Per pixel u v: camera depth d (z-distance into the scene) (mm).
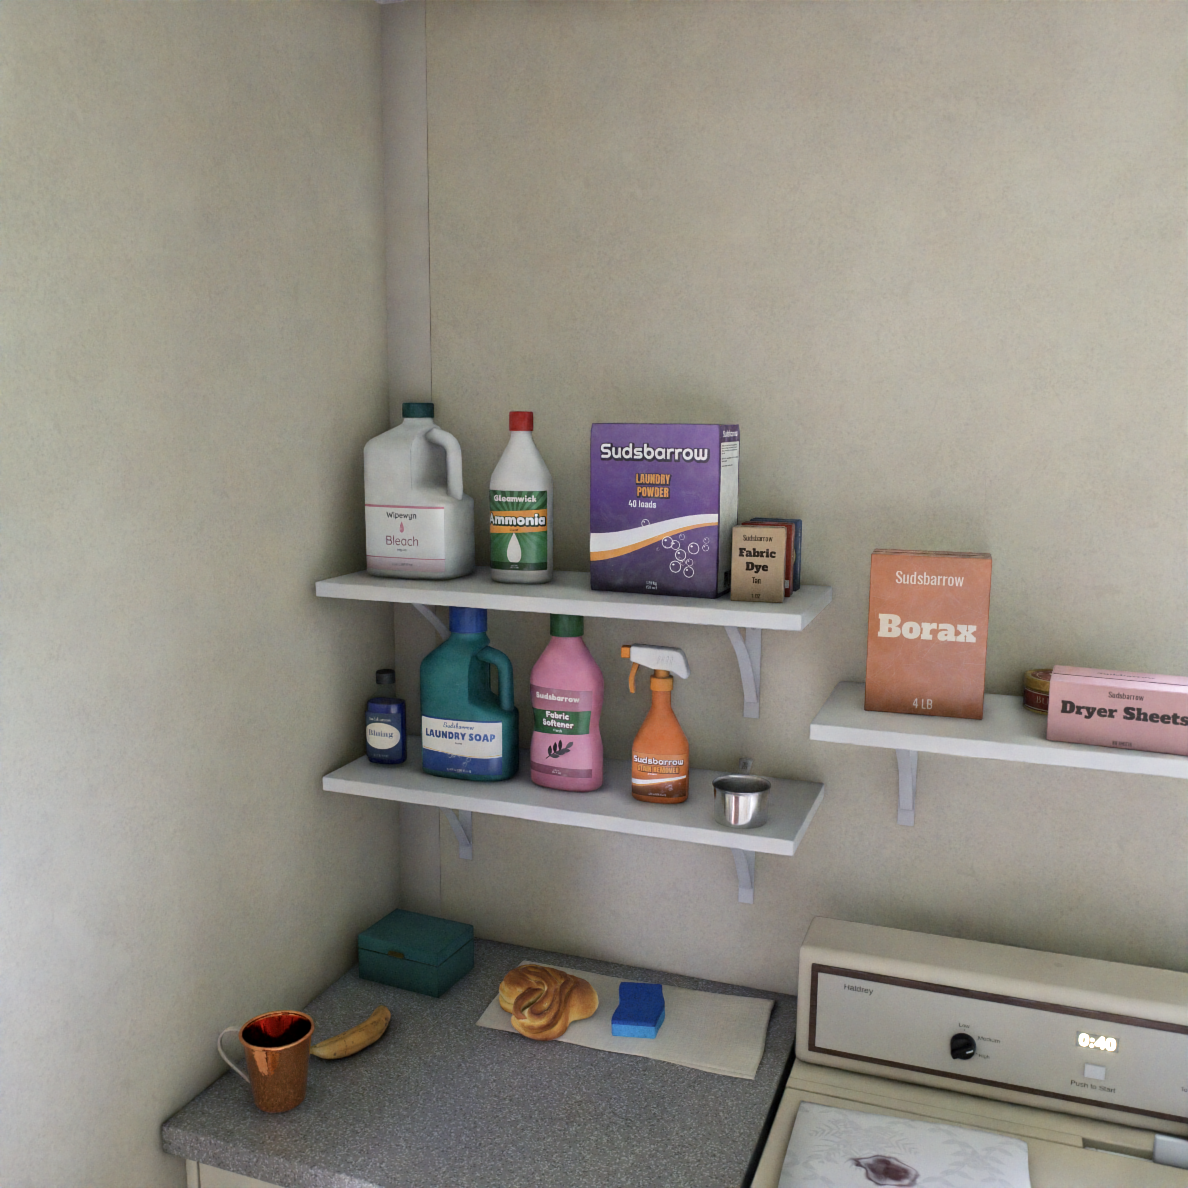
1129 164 1448
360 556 1821
